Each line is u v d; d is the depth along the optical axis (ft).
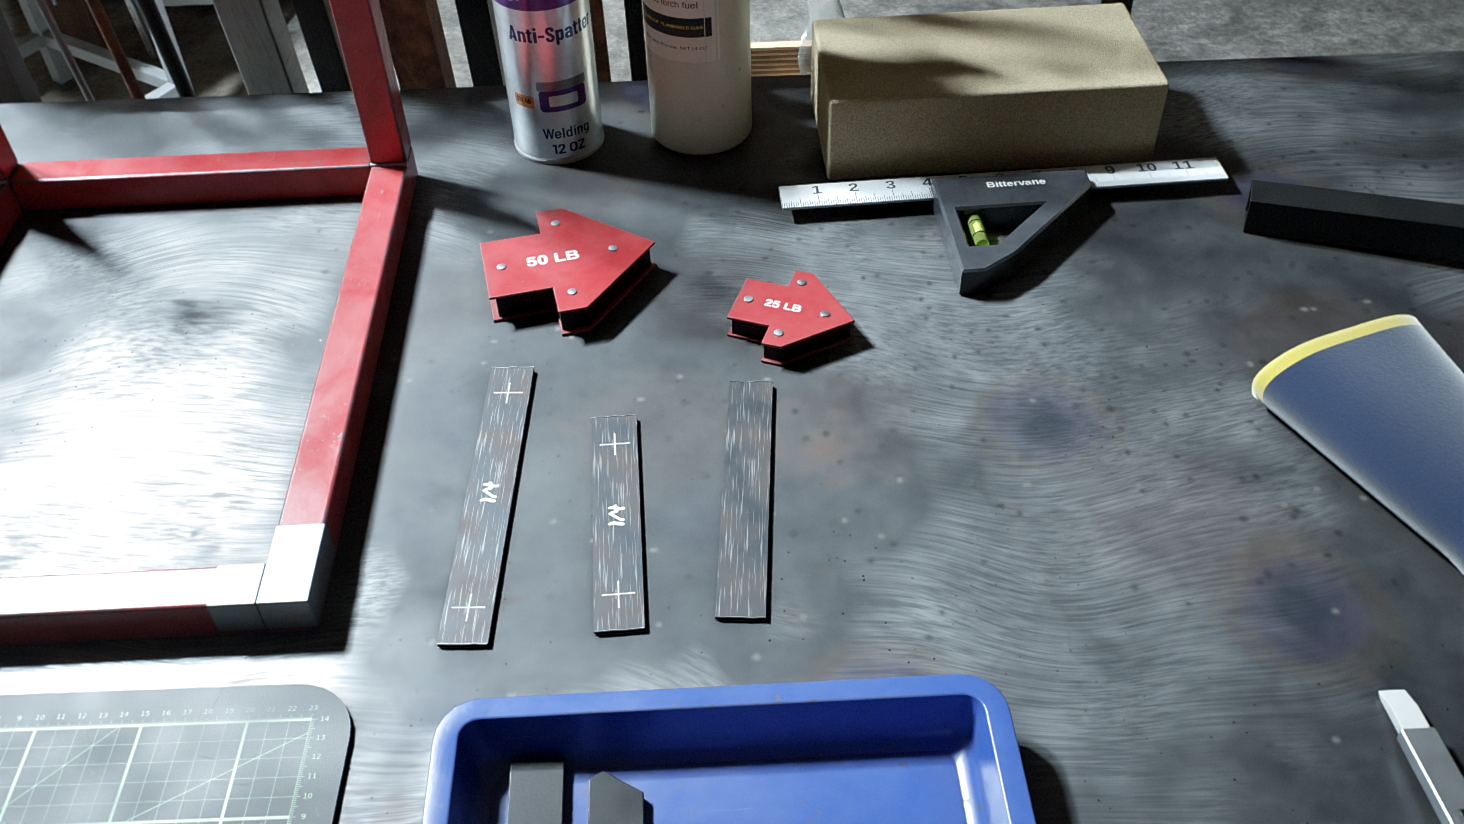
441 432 2.488
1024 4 9.616
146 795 1.952
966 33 3.079
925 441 2.438
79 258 2.902
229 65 9.299
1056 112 2.937
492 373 2.586
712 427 2.479
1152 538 2.260
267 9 3.434
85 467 2.448
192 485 2.409
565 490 2.375
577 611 2.183
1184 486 2.342
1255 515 2.291
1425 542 2.238
